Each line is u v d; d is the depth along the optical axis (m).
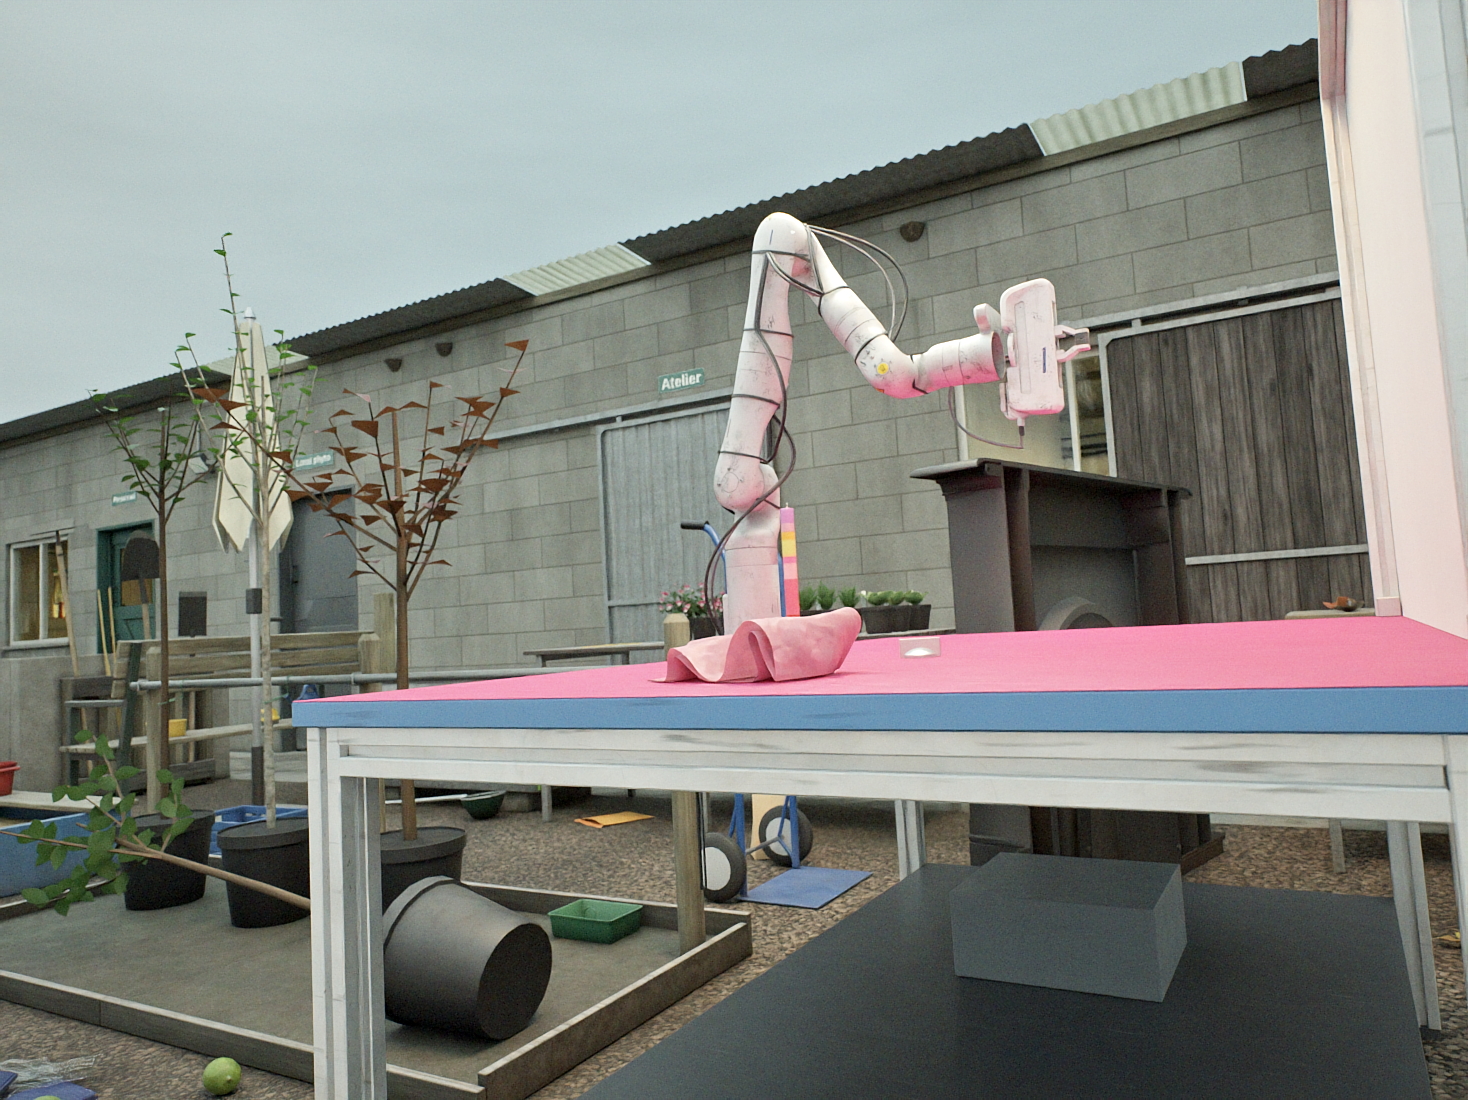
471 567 7.059
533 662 6.739
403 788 2.672
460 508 7.136
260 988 2.331
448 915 1.990
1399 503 1.654
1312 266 4.548
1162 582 3.188
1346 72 1.855
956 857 3.372
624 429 6.404
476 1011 1.879
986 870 1.752
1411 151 1.000
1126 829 2.640
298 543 8.184
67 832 3.761
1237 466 4.616
